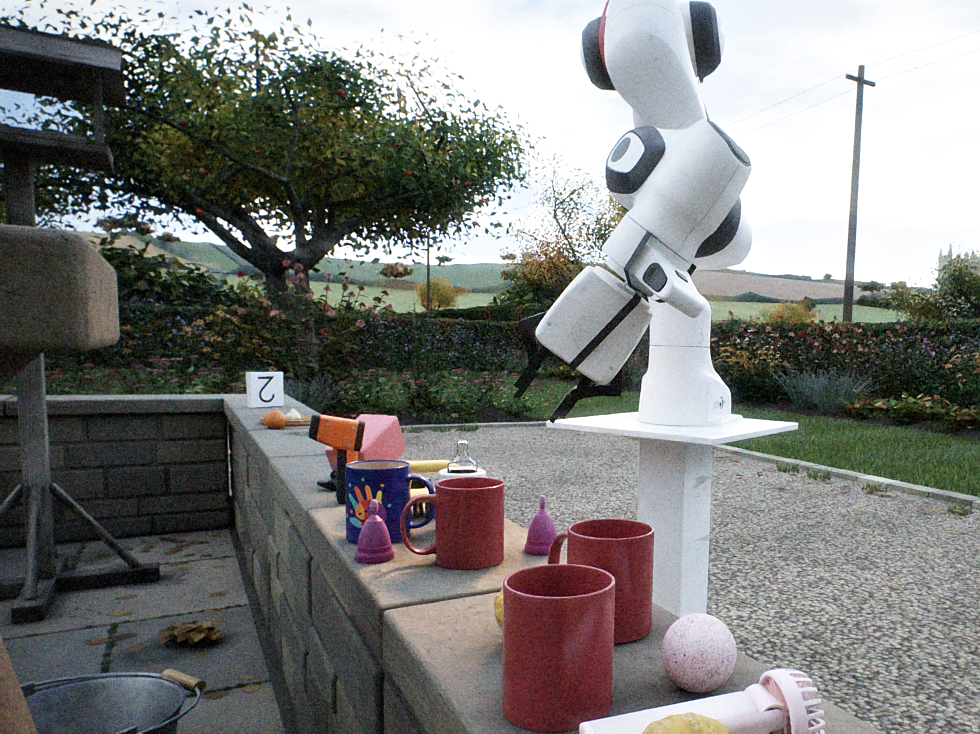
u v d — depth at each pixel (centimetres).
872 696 159.6
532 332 83.9
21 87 233.4
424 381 643.4
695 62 111.4
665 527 136.2
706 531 141.9
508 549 97.5
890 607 216.0
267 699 170.0
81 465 288.8
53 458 284.0
